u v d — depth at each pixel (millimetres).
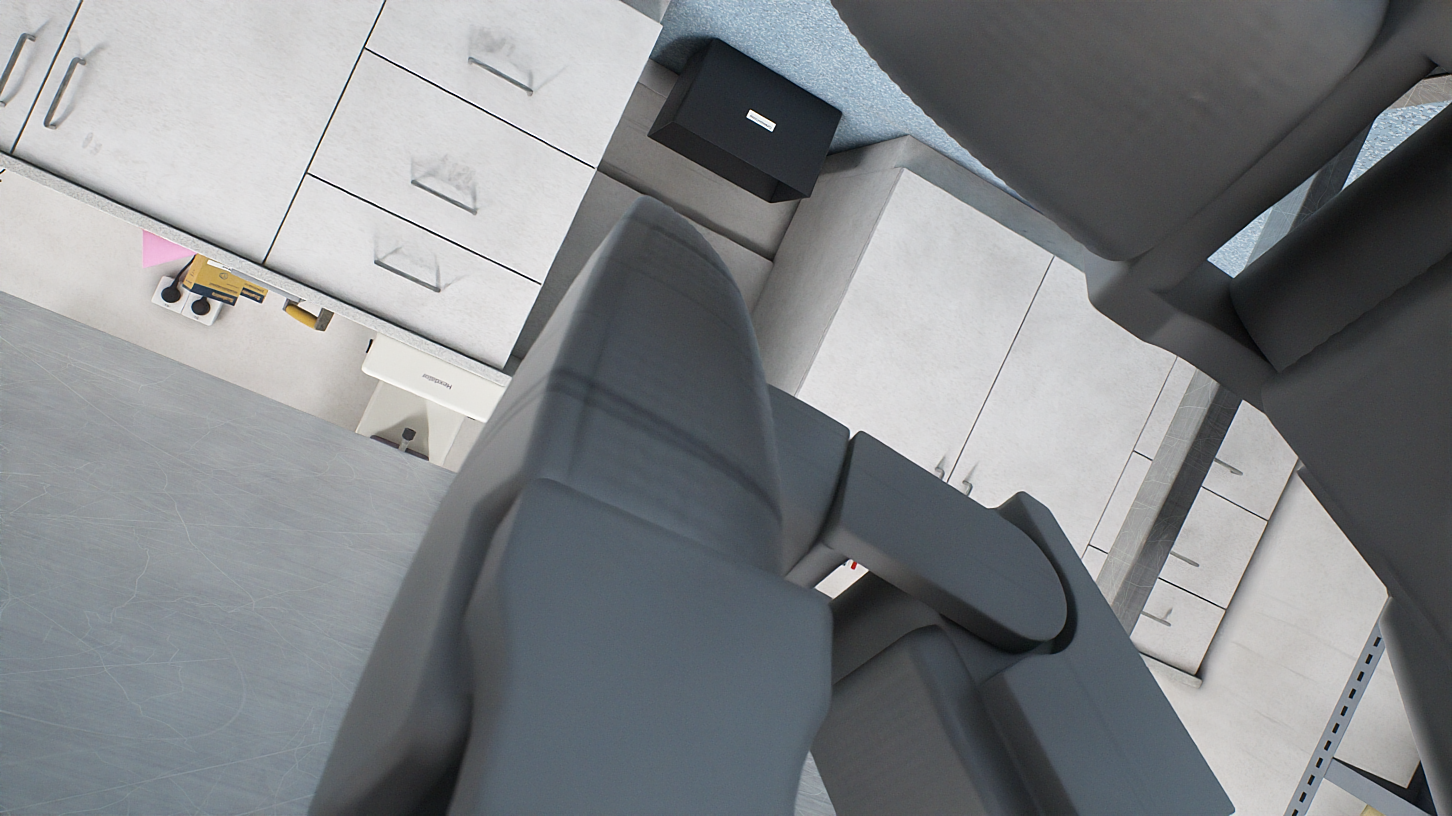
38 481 406
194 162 1761
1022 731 83
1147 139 57
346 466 652
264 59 1768
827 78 2085
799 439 93
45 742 253
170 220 1763
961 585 90
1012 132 60
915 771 86
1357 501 58
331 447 683
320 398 2452
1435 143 61
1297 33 52
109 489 432
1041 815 82
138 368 652
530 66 1893
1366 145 1358
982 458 2282
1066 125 58
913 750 86
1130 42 55
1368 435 57
